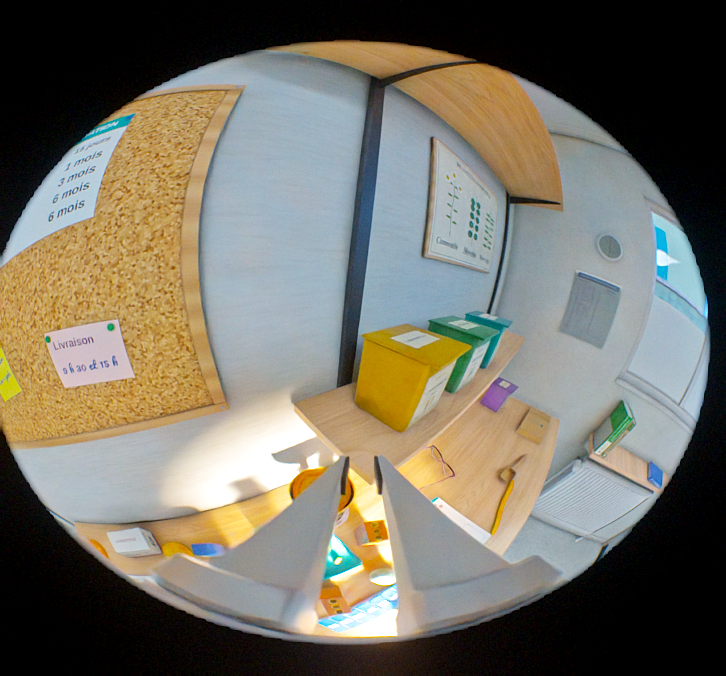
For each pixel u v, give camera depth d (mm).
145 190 83
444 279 439
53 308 63
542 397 738
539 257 625
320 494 53
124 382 140
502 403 702
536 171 260
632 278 293
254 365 252
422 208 301
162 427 194
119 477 148
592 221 352
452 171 284
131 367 142
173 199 106
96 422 118
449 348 232
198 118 55
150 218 102
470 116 143
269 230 189
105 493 118
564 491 497
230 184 137
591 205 312
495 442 573
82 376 102
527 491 350
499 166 324
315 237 224
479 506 346
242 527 277
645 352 304
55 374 74
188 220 124
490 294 710
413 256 341
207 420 236
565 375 640
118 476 147
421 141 218
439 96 102
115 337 123
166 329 157
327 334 304
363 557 237
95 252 80
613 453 324
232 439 275
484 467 476
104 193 54
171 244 128
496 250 597
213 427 246
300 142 142
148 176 75
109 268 97
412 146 217
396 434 253
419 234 326
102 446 130
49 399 65
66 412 84
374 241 277
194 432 228
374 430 259
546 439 542
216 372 205
